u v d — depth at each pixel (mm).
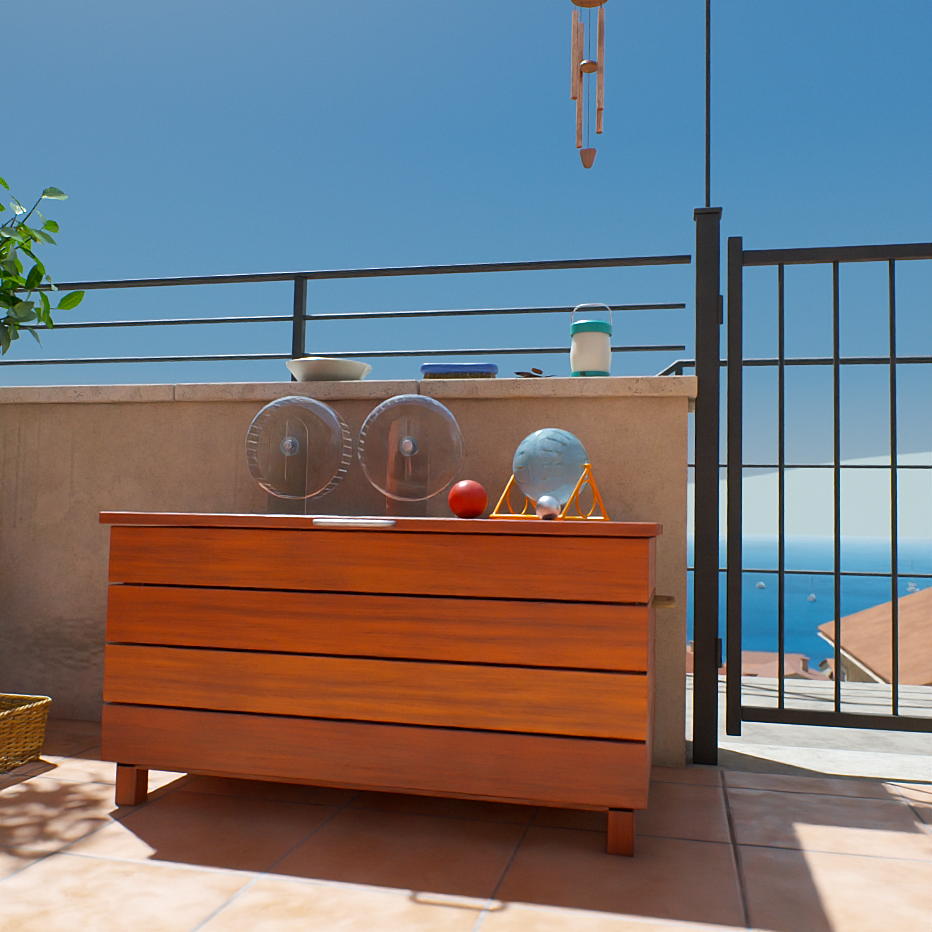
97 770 1733
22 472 2239
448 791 1386
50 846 1328
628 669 1339
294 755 1445
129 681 1518
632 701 1334
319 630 1449
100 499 2186
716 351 1921
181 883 1205
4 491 2247
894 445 1848
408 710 1408
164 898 1156
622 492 1911
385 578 1430
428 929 1085
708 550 1898
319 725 1439
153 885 1196
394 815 1508
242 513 2100
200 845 1348
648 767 1403
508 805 1575
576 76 2018
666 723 1860
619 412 1923
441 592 1409
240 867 1266
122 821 1446
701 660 1887
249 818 1476
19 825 1414
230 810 1514
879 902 1188
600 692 1345
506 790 1367
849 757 1955
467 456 1990
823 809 1585
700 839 1420
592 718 1345
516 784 1364
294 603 1461
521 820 1496
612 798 1331
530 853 1346
